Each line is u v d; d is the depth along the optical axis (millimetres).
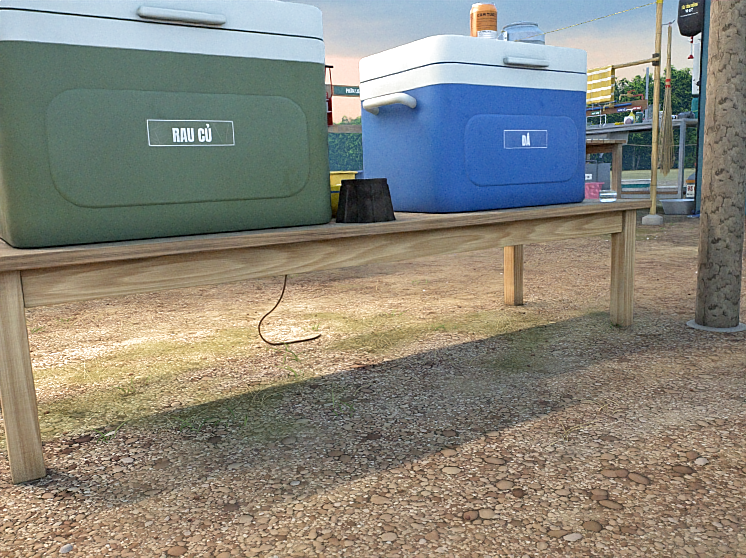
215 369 1550
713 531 786
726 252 1699
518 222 1538
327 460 1026
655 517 822
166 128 1081
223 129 1136
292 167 1219
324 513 864
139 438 1145
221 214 1155
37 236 997
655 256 3183
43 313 2335
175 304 2402
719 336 1669
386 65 1573
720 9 1626
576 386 1328
